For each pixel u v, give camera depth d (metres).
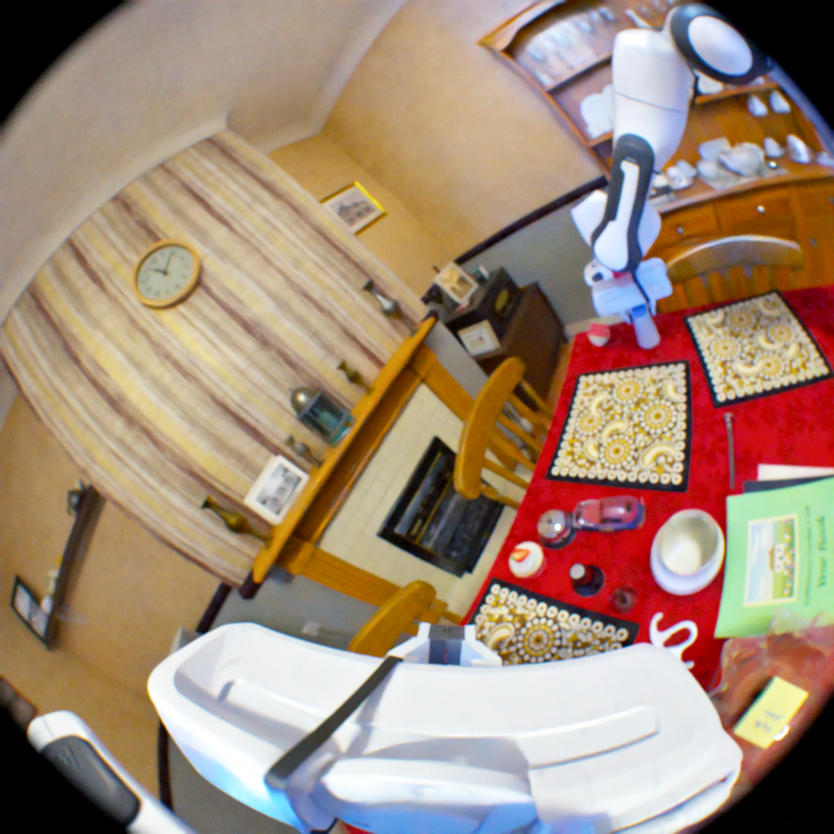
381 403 1.146
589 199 0.377
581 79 0.538
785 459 0.185
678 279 0.544
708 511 0.279
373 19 0.504
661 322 0.561
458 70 0.765
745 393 0.296
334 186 1.482
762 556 0.155
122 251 0.588
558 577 0.422
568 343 1.982
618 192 0.261
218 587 1.029
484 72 0.732
